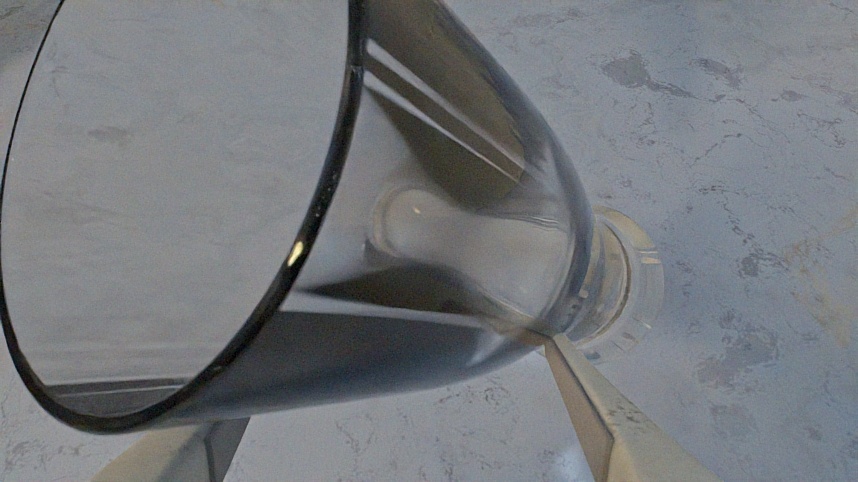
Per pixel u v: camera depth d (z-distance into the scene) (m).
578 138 0.374
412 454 0.264
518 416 0.272
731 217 0.333
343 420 0.274
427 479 0.258
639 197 0.344
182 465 0.084
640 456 0.088
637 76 0.406
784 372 0.280
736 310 0.300
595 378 0.113
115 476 0.080
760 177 0.349
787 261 0.315
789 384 0.276
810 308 0.299
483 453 0.263
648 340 0.292
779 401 0.272
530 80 0.408
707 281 0.310
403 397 0.280
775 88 0.393
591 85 0.403
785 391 0.274
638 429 0.095
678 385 0.278
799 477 0.253
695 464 0.086
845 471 0.254
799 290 0.305
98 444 0.273
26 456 0.271
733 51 0.417
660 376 0.281
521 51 0.427
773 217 0.332
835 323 0.293
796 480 0.252
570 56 0.421
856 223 0.328
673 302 0.303
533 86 0.405
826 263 0.314
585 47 0.427
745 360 0.284
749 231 0.327
